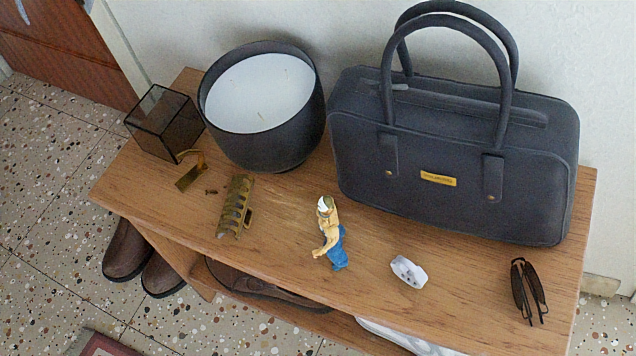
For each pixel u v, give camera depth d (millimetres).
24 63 1592
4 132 1492
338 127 604
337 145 631
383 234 681
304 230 700
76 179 1340
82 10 1195
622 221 798
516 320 576
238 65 769
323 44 792
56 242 1204
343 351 964
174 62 1015
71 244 1197
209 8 847
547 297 590
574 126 536
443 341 572
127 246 1125
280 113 694
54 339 1023
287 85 729
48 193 1314
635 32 562
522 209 568
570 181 536
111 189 782
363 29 735
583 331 924
